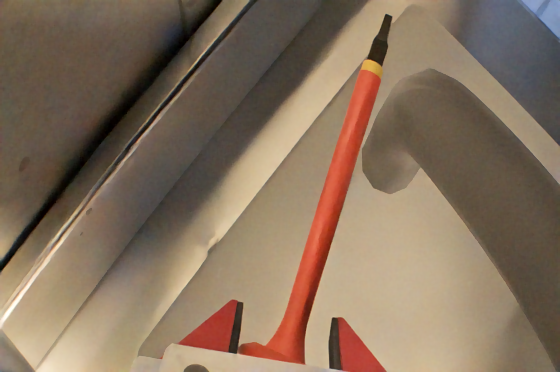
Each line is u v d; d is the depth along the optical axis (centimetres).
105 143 25.5
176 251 31.2
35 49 19.5
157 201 30.9
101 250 28.5
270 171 32.5
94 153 25.4
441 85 6.2
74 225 25.0
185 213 31.6
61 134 23.6
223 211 31.8
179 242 31.3
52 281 25.9
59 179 25.3
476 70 34.9
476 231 5.5
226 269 31.2
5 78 19.0
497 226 5.2
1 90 19.2
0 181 21.8
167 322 30.4
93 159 25.3
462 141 5.7
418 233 32.9
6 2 17.2
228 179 32.1
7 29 17.9
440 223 33.1
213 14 27.1
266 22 29.6
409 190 33.2
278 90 33.3
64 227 24.7
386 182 8.5
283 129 33.0
